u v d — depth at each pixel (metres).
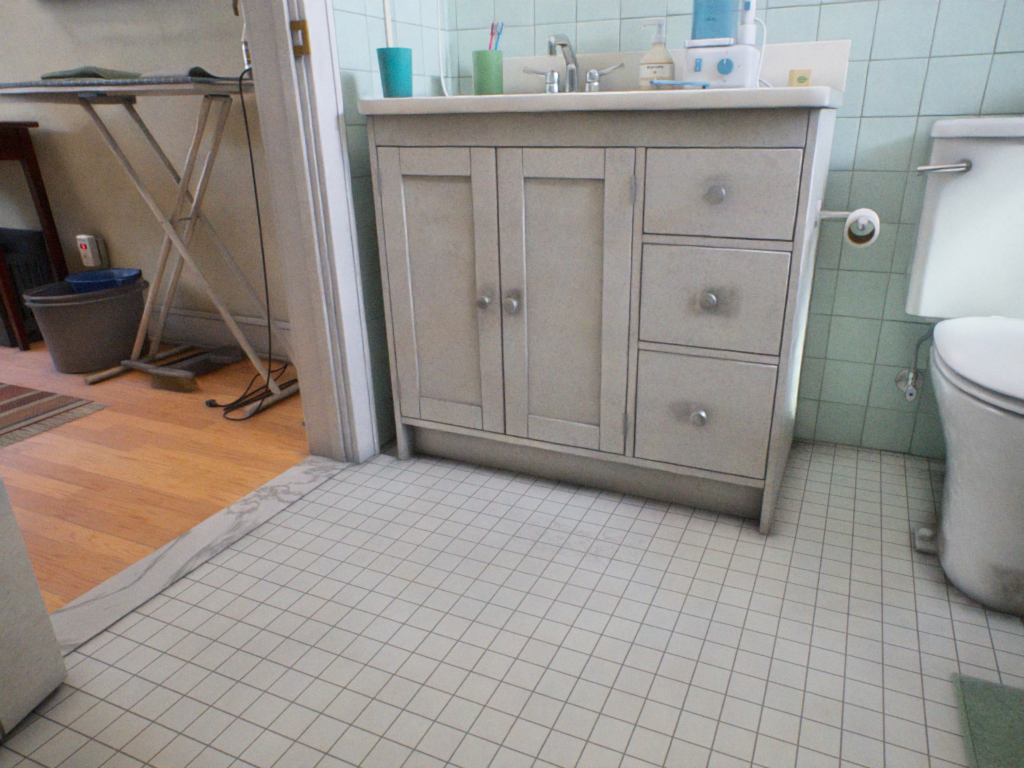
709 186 1.229
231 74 2.163
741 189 1.209
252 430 1.919
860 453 1.742
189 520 1.491
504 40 1.783
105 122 2.444
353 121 1.548
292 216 1.538
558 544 1.391
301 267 1.577
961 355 1.087
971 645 1.113
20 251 2.760
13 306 2.550
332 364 1.632
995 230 1.324
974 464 1.107
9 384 2.263
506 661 1.093
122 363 2.250
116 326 2.396
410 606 1.220
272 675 1.071
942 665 1.074
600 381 1.453
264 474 1.680
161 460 1.756
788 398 1.397
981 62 1.417
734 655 1.099
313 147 1.456
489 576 1.297
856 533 1.412
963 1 1.396
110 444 1.847
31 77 2.512
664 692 1.030
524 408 1.545
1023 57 1.389
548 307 1.443
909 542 1.380
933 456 1.710
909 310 1.441
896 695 1.020
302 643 1.136
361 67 1.547
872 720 0.978
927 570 1.295
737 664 1.081
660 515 1.487
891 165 1.537
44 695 1.018
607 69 1.623
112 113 2.417
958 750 0.933
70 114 2.499
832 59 1.496
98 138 2.484
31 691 0.996
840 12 1.481
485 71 1.687
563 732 0.965
